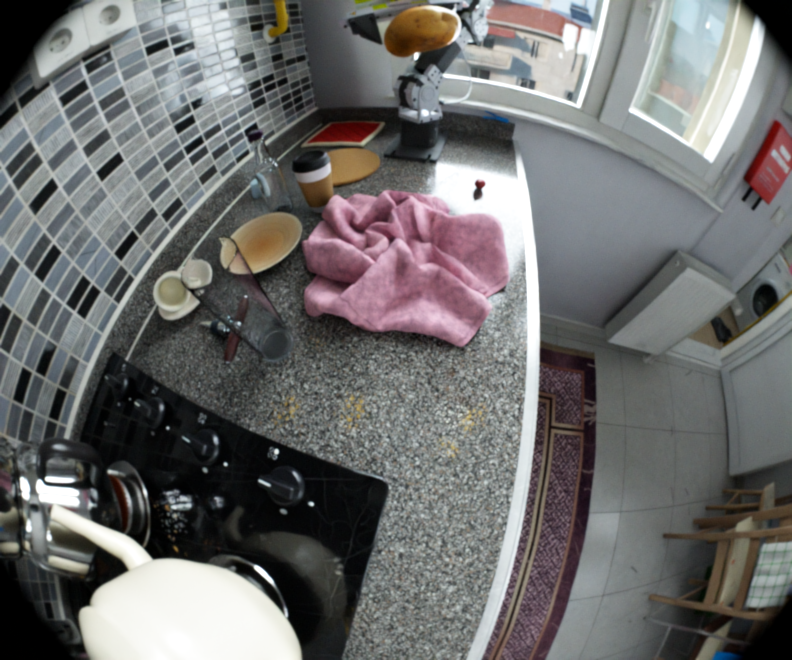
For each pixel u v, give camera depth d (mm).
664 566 651
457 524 227
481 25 345
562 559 798
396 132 644
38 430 121
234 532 181
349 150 570
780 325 632
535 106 560
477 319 324
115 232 251
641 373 1223
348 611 152
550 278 1104
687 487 855
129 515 153
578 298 1153
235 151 455
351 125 670
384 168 531
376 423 280
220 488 202
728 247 565
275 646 78
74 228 172
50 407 153
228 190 463
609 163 595
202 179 400
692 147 407
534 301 358
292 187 504
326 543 186
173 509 181
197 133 338
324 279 368
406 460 261
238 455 220
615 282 989
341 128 663
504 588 188
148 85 184
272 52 393
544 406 1157
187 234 395
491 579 195
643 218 692
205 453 194
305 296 344
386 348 323
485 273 370
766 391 679
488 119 606
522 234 427
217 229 448
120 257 274
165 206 337
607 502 908
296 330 335
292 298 359
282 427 274
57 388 170
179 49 189
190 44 201
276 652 74
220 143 404
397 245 319
